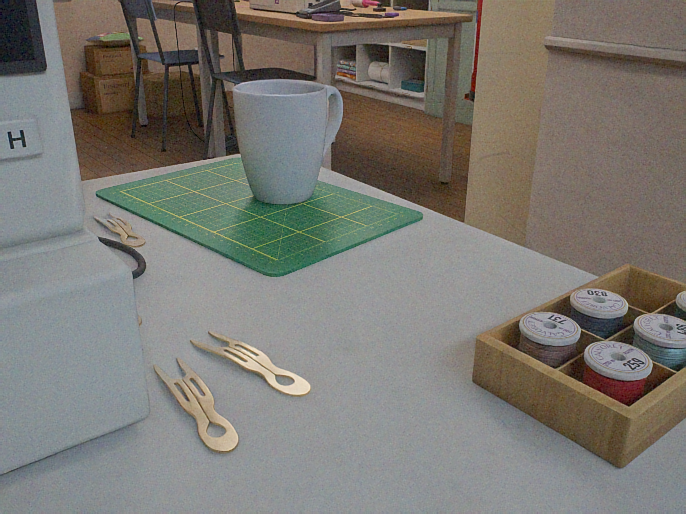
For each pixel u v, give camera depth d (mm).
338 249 527
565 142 1700
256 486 294
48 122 301
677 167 1485
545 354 345
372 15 2709
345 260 515
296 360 386
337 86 5351
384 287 473
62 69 304
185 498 287
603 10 1535
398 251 532
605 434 307
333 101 658
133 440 321
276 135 579
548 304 388
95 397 302
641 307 437
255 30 2815
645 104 1509
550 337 341
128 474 300
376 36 2600
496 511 282
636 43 1492
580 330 349
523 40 1951
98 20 4511
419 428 331
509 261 516
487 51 2065
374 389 361
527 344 350
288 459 310
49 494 288
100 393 303
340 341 406
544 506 285
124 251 522
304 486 294
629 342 375
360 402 350
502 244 547
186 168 735
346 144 3773
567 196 1734
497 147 2124
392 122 4291
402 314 438
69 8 4380
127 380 310
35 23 281
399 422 336
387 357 390
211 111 3173
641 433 306
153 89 4260
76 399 297
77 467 304
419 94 4666
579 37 1599
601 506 285
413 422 336
